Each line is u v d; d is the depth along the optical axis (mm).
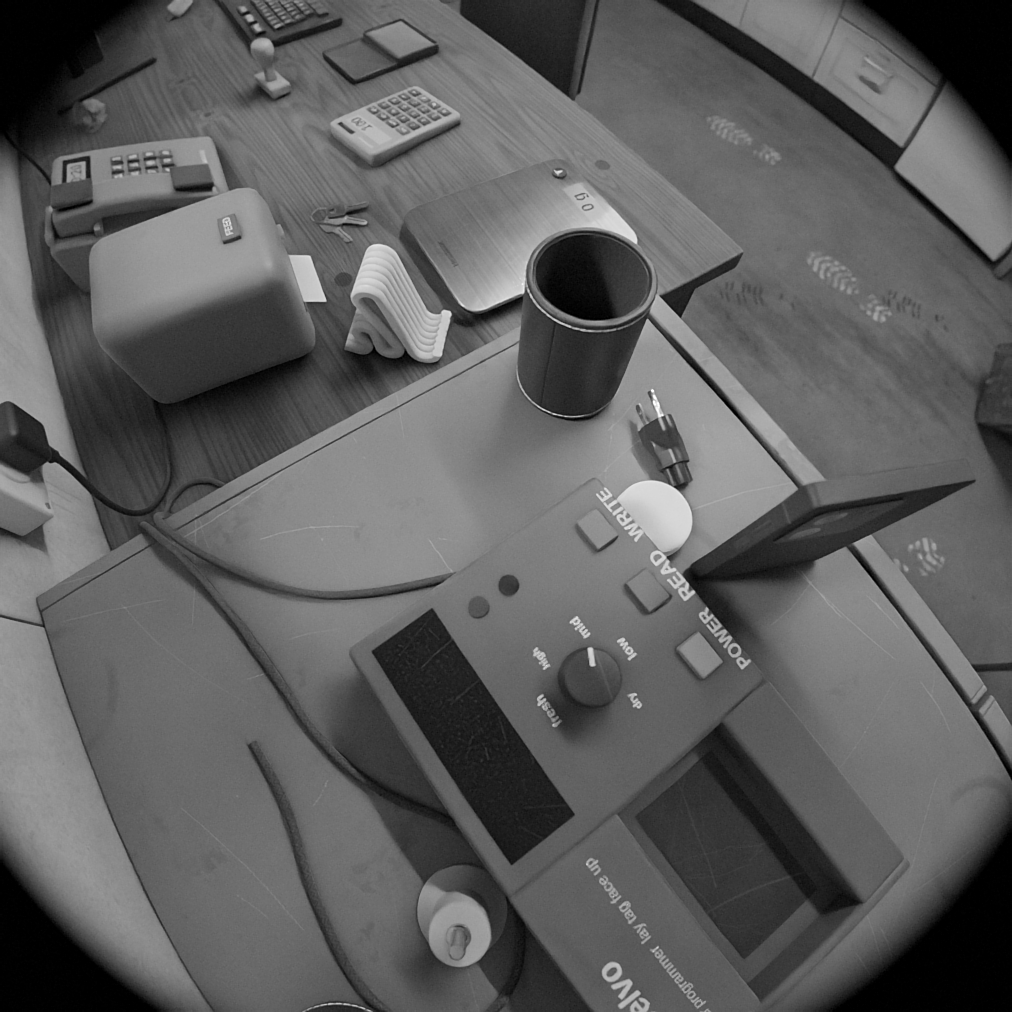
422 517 345
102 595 323
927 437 1351
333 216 595
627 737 257
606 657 253
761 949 237
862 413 1373
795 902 245
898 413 1376
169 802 281
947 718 300
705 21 2056
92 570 329
